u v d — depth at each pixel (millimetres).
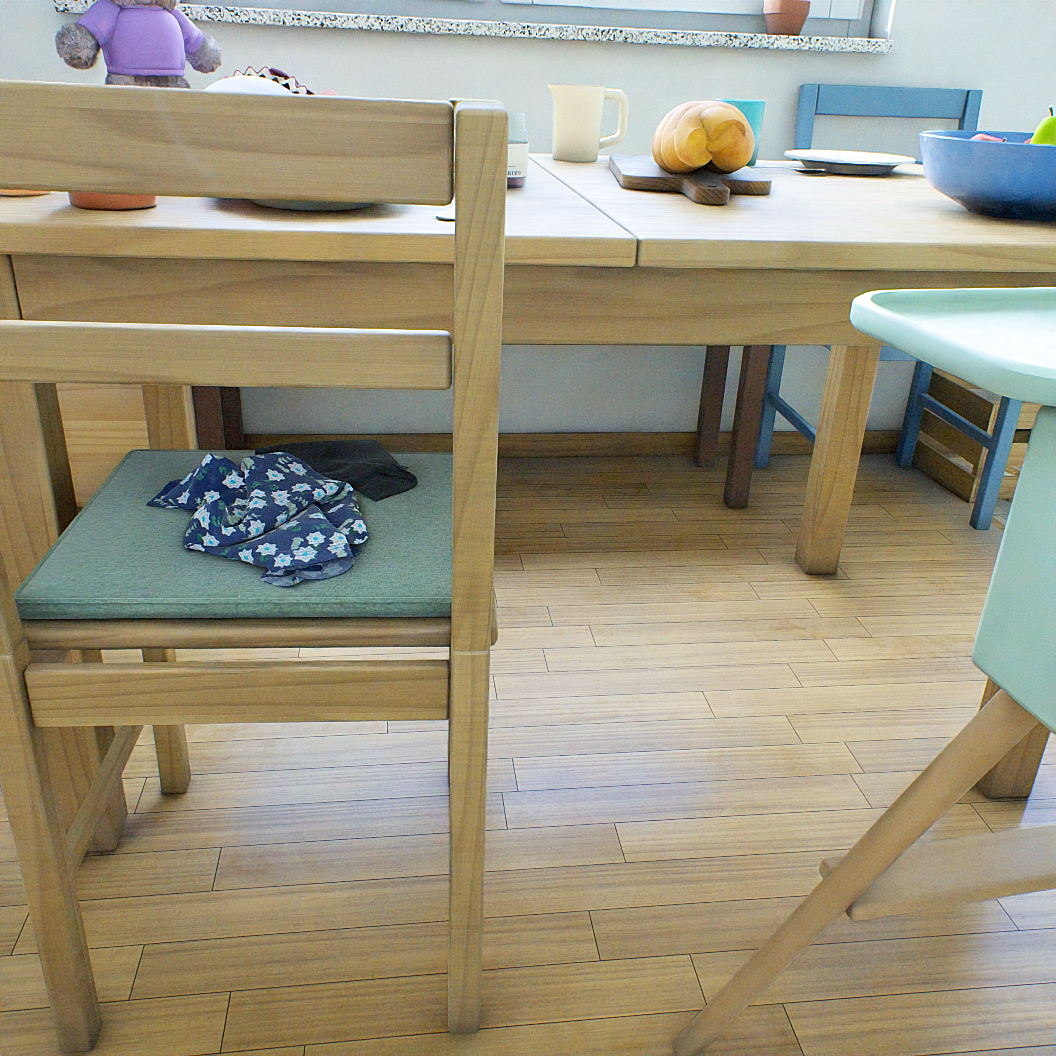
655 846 1243
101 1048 968
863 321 728
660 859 1223
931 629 1761
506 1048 983
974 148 1059
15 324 649
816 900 825
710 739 1446
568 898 1160
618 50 2095
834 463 1833
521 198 1118
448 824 1263
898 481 2399
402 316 971
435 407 2376
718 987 1058
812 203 1181
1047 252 955
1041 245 952
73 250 842
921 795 736
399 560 898
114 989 1028
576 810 1297
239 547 877
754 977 890
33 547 1023
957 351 629
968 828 1299
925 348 660
